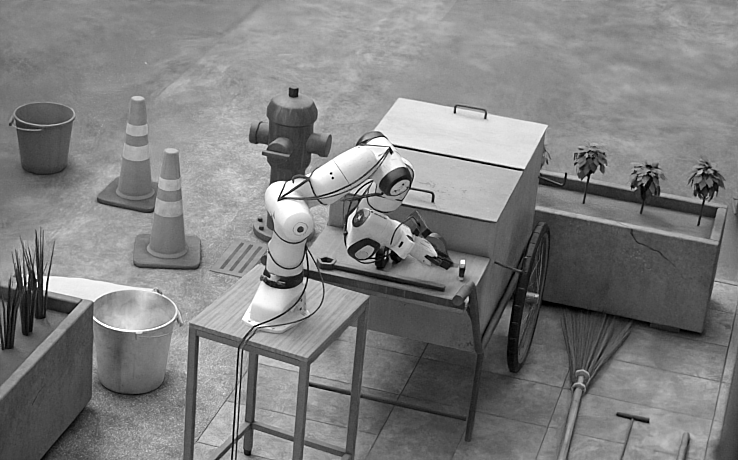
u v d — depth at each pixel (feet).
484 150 21.226
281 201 17.302
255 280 18.438
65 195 25.287
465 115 22.182
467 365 21.908
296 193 17.440
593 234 22.821
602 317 23.017
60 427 19.474
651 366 22.270
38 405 18.727
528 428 20.706
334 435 20.218
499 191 20.189
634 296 23.006
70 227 24.388
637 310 23.072
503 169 20.762
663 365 22.316
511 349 20.984
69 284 22.000
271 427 19.449
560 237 22.966
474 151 21.172
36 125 25.397
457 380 21.561
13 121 25.760
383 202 18.064
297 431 17.473
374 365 21.717
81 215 24.752
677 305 22.888
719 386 21.967
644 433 20.816
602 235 22.792
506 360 22.102
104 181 25.821
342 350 21.981
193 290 23.054
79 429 19.874
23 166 25.940
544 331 22.862
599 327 22.812
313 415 20.567
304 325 17.666
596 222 22.746
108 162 26.432
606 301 23.144
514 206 20.683
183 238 23.759
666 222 23.278
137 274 23.320
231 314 17.741
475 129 21.796
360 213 18.455
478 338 19.365
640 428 20.909
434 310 20.122
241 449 19.795
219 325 17.519
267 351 17.268
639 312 23.076
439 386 21.396
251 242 24.416
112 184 25.581
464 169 20.666
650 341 22.855
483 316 20.021
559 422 20.882
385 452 19.990
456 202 19.821
